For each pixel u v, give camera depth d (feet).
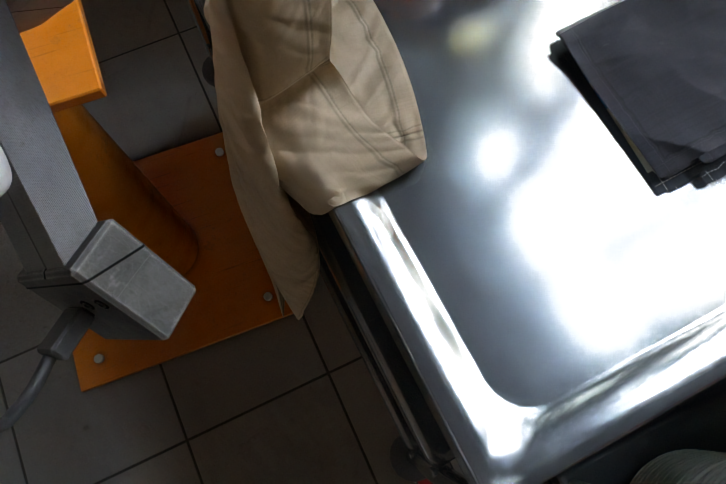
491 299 1.188
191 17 4.542
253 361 3.702
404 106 1.325
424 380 1.115
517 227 1.238
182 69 4.391
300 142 1.248
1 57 0.551
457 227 1.237
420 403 1.932
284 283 1.826
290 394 3.638
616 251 1.222
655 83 1.289
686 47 1.320
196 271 3.844
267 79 1.116
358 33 1.388
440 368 1.118
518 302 1.186
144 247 0.624
